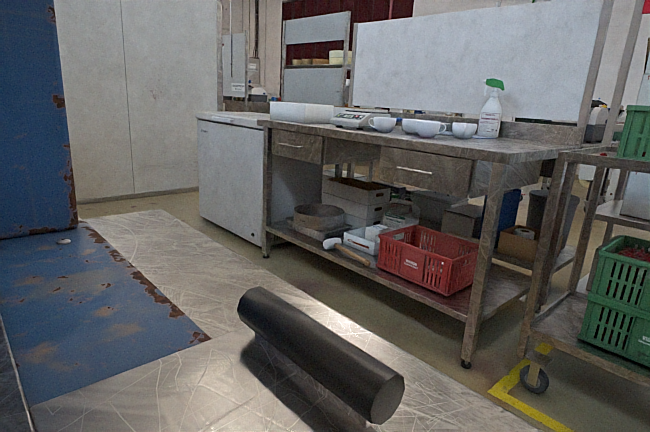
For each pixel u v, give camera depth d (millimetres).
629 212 1857
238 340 161
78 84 3322
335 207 2562
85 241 267
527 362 1695
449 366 1639
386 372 116
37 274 217
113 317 181
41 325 172
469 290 1814
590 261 2898
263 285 310
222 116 2789
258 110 5223
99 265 233
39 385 138
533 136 1937
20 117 250
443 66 2281
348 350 126
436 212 2719
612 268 1349
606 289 1353
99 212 3342
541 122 2301
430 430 182
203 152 3077
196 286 302
